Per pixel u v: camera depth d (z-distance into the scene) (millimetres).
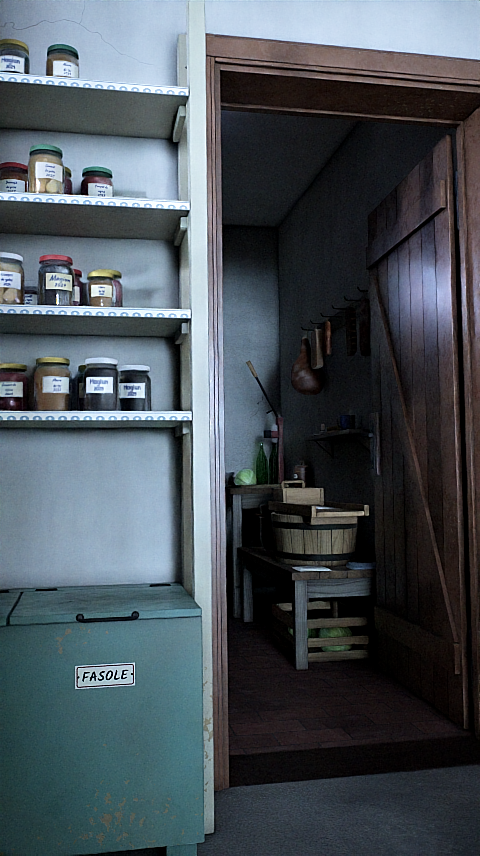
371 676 3367
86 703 1700
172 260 2244
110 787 1699
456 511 2681
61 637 1699
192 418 1960
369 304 3716
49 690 1687
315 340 4466
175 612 1737
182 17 2294
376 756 2412
